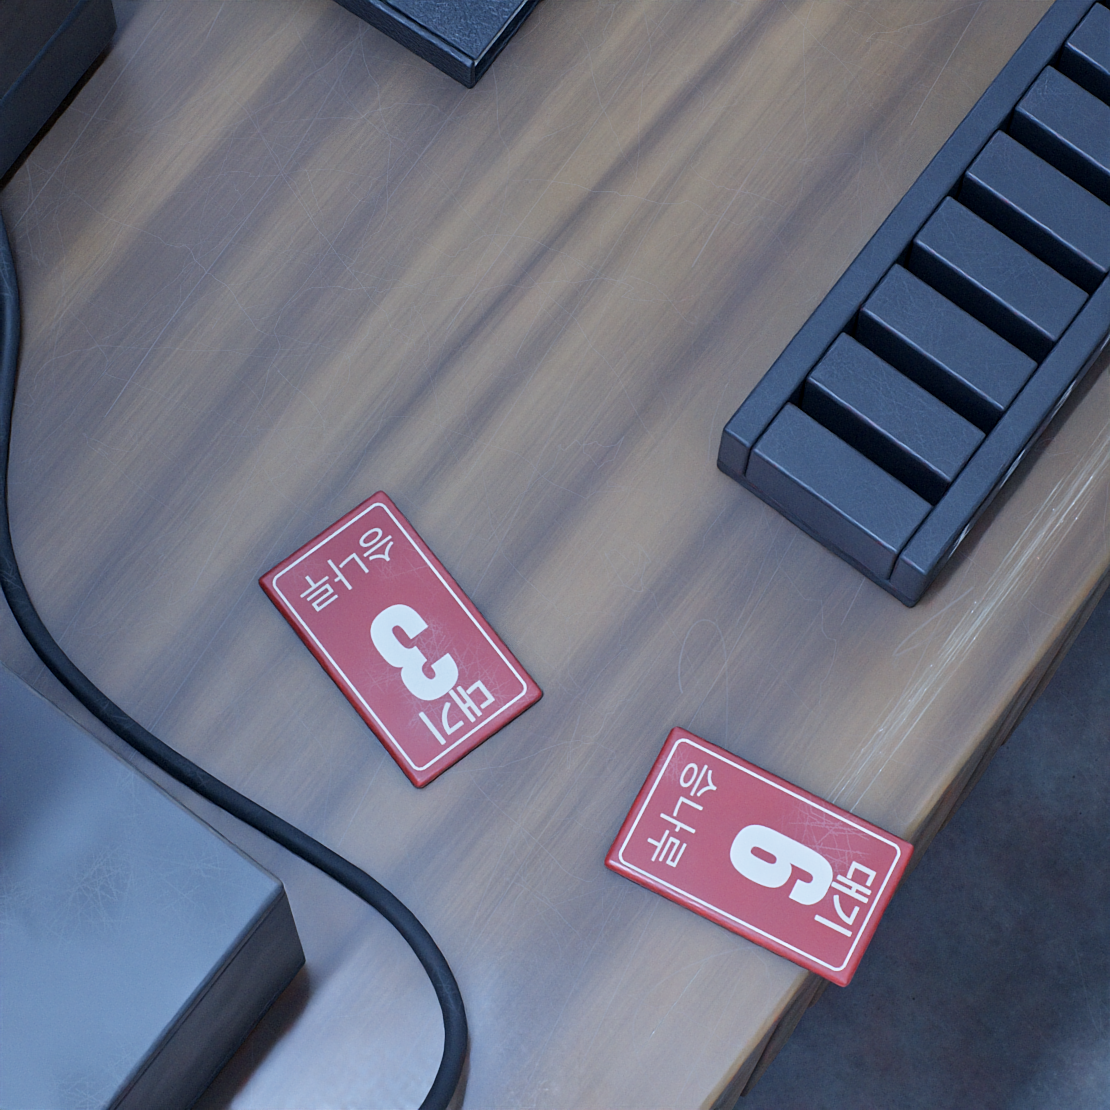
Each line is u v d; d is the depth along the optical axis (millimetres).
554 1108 914
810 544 964
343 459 969
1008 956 1860
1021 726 1900
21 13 925
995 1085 1838
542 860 935
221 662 950
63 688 947
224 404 974
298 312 983
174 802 826
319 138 999
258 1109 912
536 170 998
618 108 1004
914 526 931
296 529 963
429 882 933
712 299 986
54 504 964
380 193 994
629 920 930
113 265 986
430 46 995
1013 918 1867
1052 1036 1847
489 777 942
